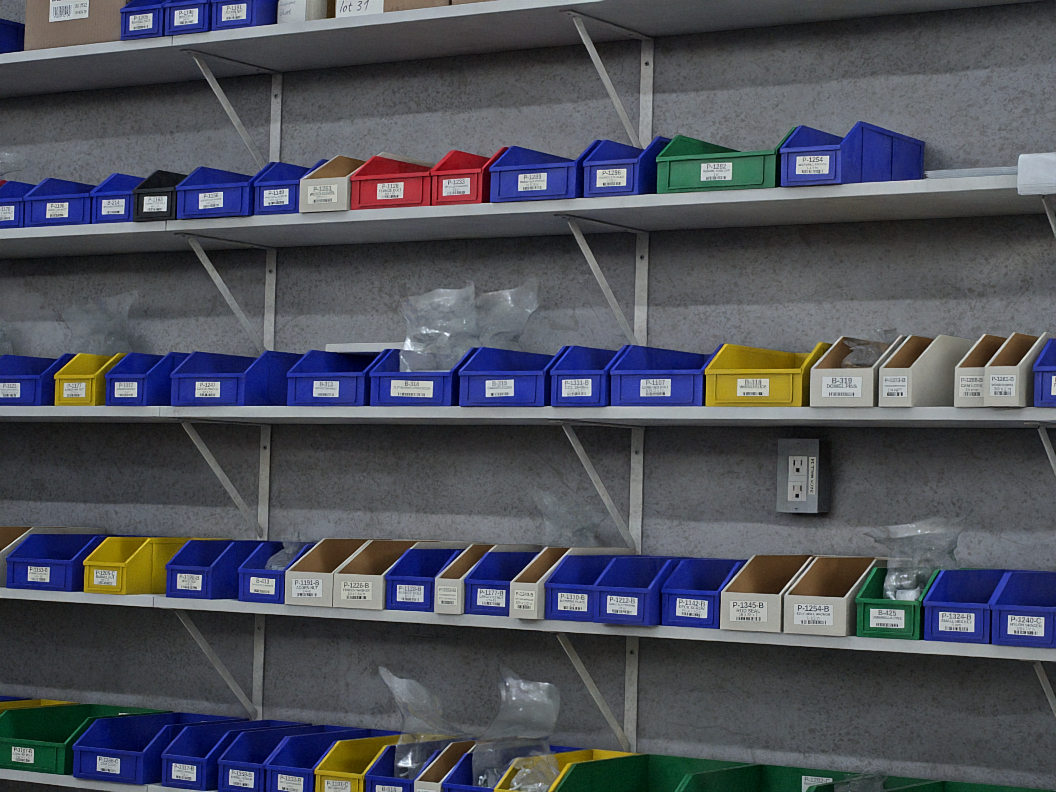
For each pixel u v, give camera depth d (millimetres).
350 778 4150
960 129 3929
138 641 4821
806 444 3996
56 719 4783
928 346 3778
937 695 3901
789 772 4022
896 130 3990
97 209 4531
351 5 4272
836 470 4017
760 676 4074
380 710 4494
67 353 4635
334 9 4358
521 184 4013
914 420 3649
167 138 4846
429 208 4119
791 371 3730
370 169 4251
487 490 4390
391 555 4311
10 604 5015
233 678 4588
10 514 5027
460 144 4460
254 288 4706
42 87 4949
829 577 3828
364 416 4171
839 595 3856
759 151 3777
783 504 4014
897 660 3942
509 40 4312
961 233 3919
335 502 4574
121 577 4448
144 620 4816
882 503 3970
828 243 4046
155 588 4512
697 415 3820
